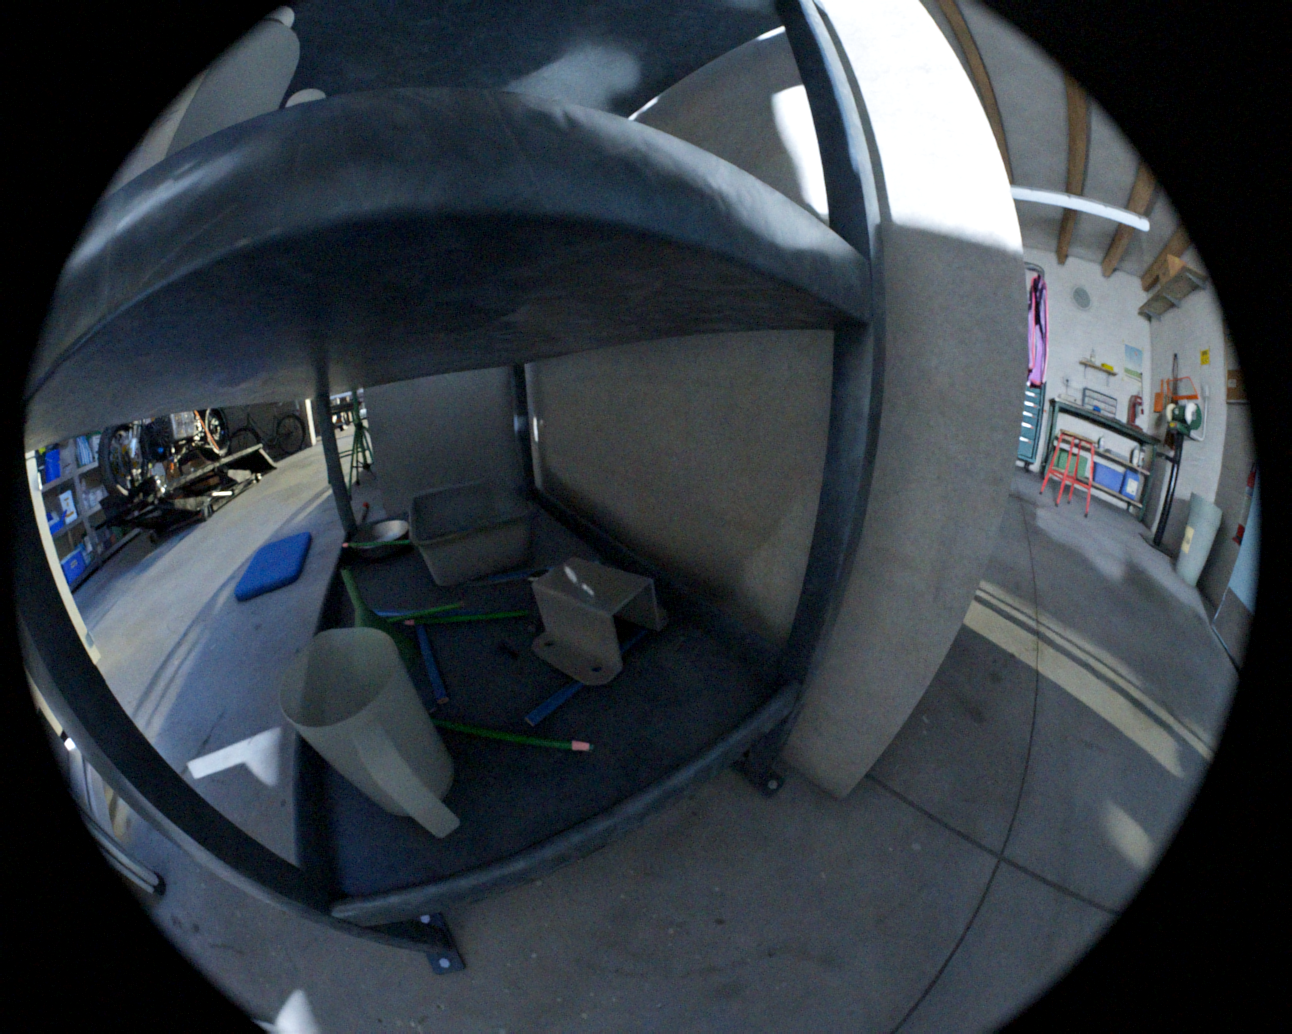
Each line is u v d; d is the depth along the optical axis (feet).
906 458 0.706
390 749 0.780
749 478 1.162
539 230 0.227
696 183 0.253
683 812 1.101
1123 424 3.040
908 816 0.849
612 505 2.005
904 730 1.258
